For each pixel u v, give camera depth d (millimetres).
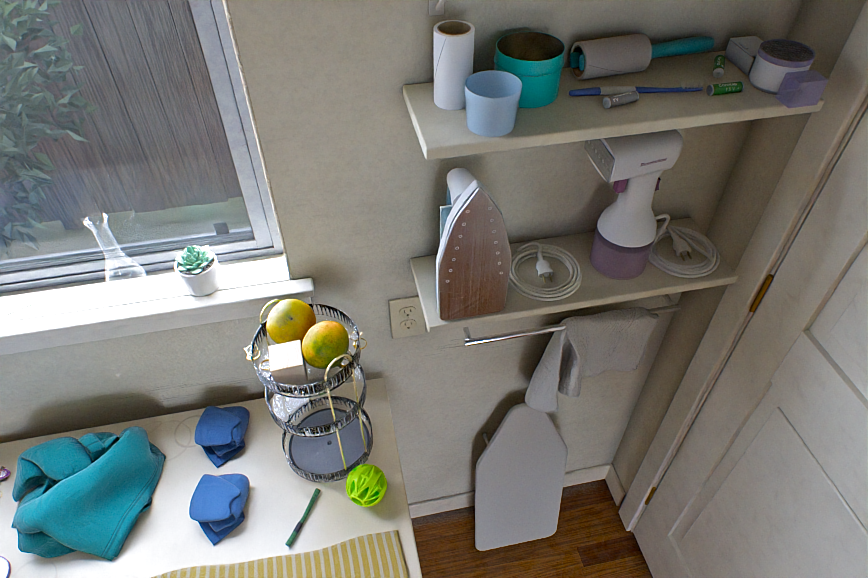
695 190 1151
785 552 1157
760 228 1062
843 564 1014
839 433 973
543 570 1773
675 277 1082
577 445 1786
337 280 1126
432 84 880
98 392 1208
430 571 1774
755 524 1236
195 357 1194
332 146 928
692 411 1382
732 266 1176
